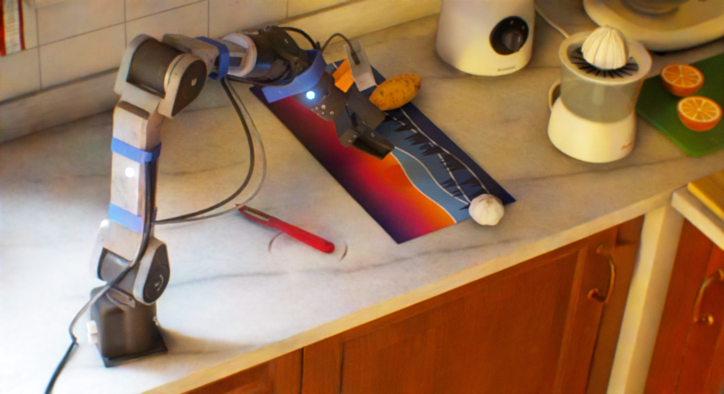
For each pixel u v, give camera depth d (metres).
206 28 2.677
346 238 2.423
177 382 2.177
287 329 2.262
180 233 2.411
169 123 2.626
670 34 2.857
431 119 2.672
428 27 2.892
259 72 2.198
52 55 2.536
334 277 2.353
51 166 2.521
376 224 2.452
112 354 2.192
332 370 2.411
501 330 2.592
